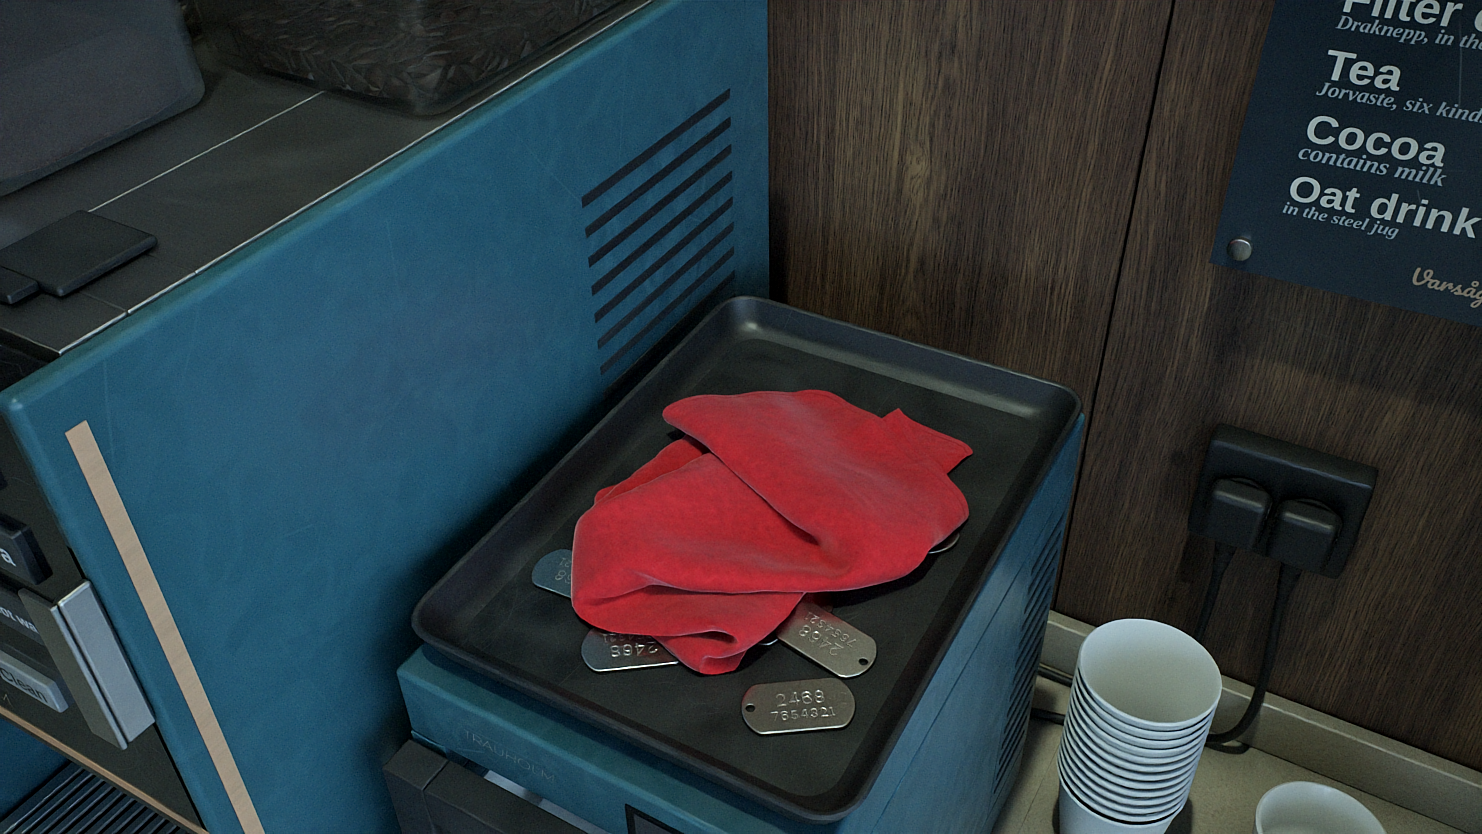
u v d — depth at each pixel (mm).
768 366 766
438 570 645
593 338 707
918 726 588
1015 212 834
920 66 811
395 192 535
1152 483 898
